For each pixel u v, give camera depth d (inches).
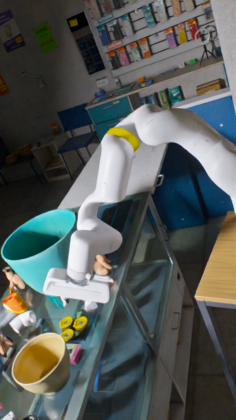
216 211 117.29
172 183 111.30
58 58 178.63
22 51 180.98
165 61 167.35
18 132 209.50
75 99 189.06
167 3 152.94
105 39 163.61
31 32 174.44
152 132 33.40
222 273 43.23
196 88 163.34
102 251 39.83
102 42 164.68
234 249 45.86
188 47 160.87
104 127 175.69
